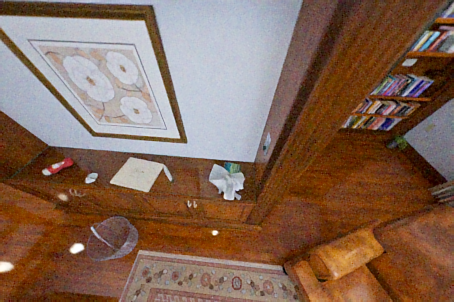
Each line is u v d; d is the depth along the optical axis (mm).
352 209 1748
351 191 1901
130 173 1132
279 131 638
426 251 839
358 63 330
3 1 550
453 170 1816
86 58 697
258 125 943
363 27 279
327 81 365
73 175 1142
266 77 711
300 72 474
